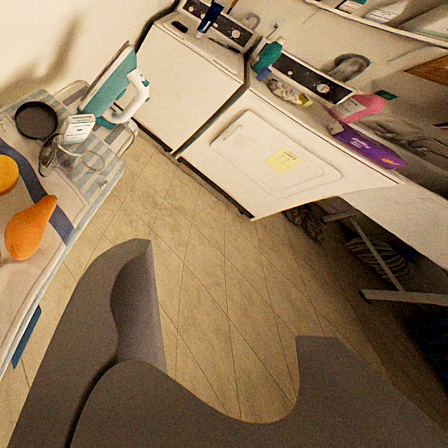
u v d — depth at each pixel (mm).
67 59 894
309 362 73
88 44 973
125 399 60
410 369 1226
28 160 478
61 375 64
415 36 1127
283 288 1205
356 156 992
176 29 1423
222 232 1299
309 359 74
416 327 1335
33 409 60
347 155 1009
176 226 1235
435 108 1337
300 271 1313
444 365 1310
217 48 1436
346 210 1708
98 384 62
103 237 1068
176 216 1286
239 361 945
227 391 884
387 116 1431
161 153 1677
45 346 775
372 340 1233
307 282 1286
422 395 1176
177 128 1551
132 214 1215
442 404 1191
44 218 357
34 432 57
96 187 483
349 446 61
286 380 978
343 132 1030
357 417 66
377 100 1165
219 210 1415
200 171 1542
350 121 1226
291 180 1153
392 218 1158
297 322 1128
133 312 96
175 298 983
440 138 1368
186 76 1412
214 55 1305
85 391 61
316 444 59
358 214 1553
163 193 1393
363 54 1398
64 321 75
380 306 1381
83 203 441
